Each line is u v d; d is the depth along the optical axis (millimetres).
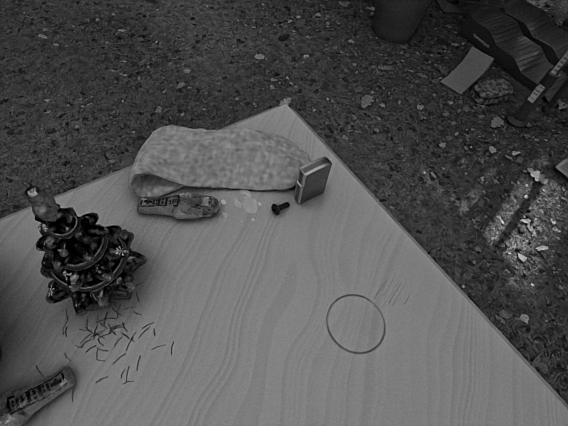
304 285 393
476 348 369
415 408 337
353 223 437
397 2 1655
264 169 451
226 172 449
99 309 361
